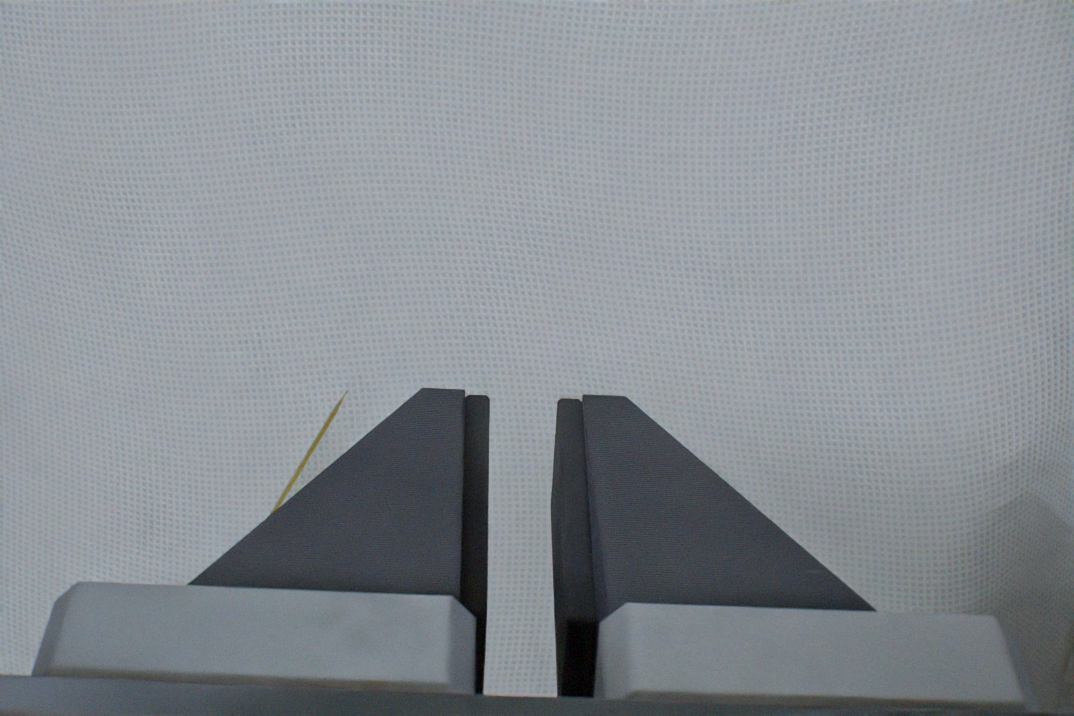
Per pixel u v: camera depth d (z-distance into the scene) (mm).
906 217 382
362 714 112
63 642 125
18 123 418
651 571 145
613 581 143
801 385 400
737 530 152
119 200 419
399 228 408
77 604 128
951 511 399
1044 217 378
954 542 402
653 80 386
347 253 412
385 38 395
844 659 127
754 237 392
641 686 124
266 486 434
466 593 151
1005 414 392
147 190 417
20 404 441
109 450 440
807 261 391
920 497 399
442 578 142
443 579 142
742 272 395
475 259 406
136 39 406
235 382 427
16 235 427
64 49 410
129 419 436
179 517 442
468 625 130
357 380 421
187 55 405
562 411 175
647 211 395
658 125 389
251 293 420
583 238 400
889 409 395
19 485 448
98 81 411
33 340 435
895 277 386
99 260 425
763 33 378
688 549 148
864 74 375
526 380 413
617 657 127
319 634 127
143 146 414
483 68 392
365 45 396
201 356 427
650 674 125
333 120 403
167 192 416
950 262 382
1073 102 371
